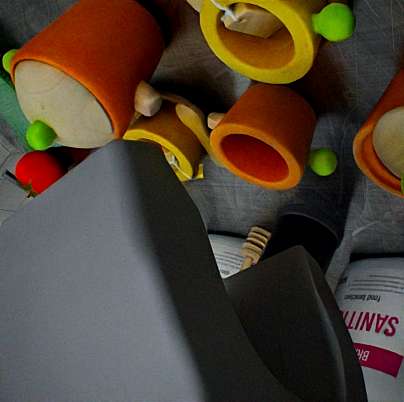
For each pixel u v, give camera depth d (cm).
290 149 27.3
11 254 15.3
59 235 13.9
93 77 25.5
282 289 19.4
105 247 12.4
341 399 15.5
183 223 13.5
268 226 44.8
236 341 12.2
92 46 26.0
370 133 22.9
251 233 45.5
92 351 12.1
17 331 13.9
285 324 18.6
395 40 23.3
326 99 28.8
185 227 13.4
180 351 10.8
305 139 28.6
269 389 12.4
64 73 25.4
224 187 42.7
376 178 25.0
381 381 33.3
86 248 12.9
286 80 23.3
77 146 28.7
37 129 26.7
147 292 11.3
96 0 27.9
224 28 23.1
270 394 12.4
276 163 31.1
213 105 34.2
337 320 18.3
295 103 28.6
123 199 12.7
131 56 27.5
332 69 26.7
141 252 11.7
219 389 10.9
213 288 12.7
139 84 28.2
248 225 46.4
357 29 23.8
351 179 33.8
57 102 25.9
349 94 27.6
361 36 24.0
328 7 19.9
